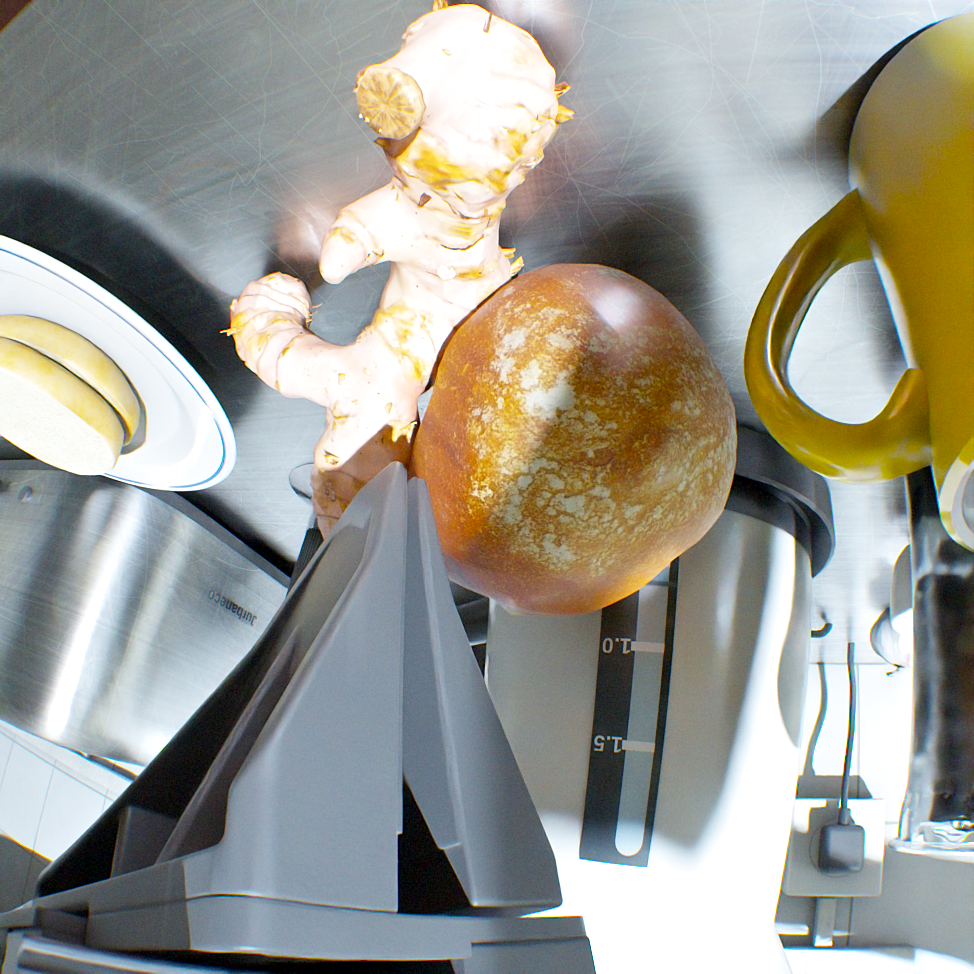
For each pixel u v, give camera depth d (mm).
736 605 197
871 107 95
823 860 369
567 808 179
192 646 373
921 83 79
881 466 88
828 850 370
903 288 88
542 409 120
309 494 326
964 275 67
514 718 209
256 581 442
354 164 145
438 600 96
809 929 380
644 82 113
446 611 96
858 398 189
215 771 69
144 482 324
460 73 88
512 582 141
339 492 158
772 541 212
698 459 131
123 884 56
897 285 91
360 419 149
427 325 145
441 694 83
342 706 66
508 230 159
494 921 62
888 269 95
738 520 210
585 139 129
